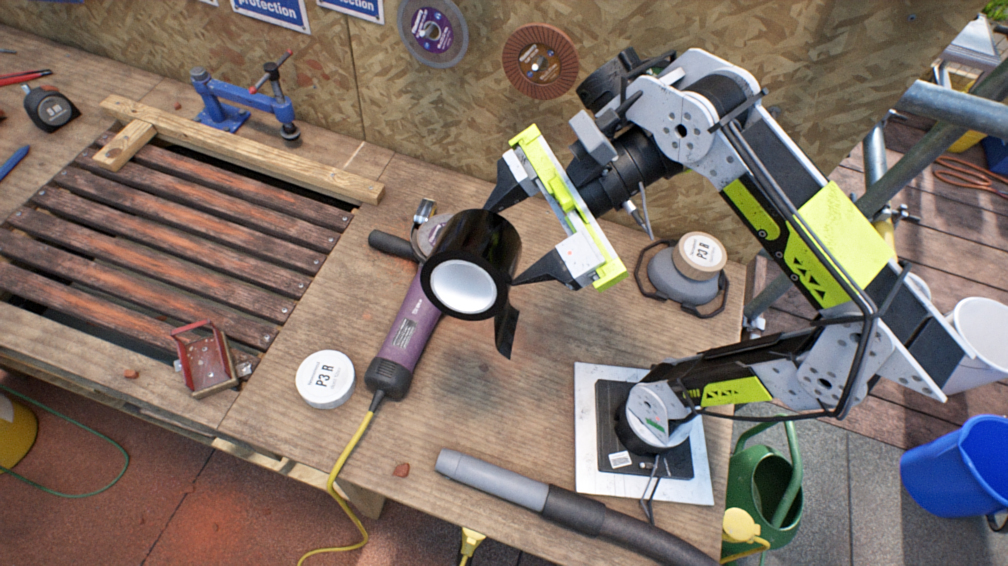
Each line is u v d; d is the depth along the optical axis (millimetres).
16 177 941
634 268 968
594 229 484
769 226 396
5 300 941
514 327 585
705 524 743
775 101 725
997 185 2421
